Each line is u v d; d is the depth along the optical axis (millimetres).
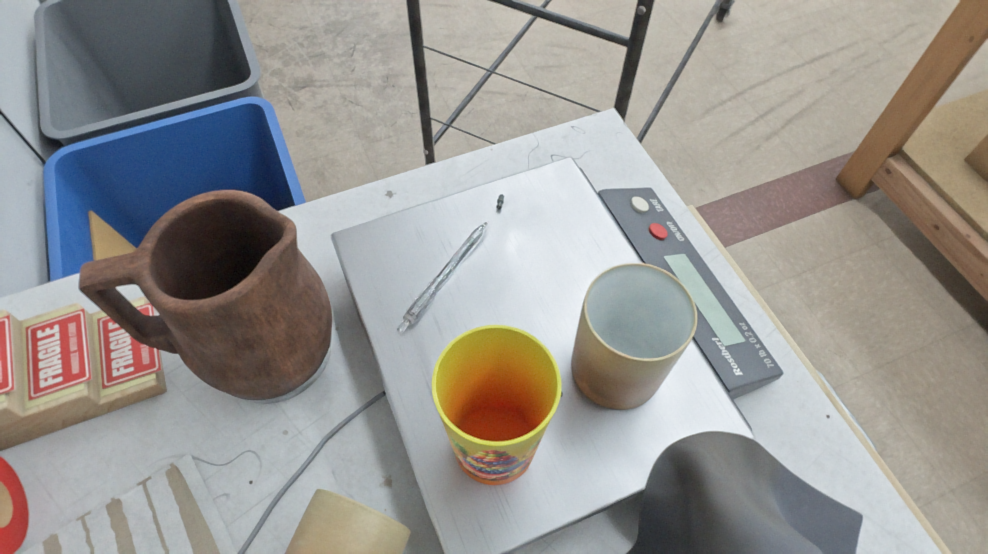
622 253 599
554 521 472
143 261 456
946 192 1623
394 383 529
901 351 1604
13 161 1000
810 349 1606
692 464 467
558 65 2167
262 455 554
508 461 417
